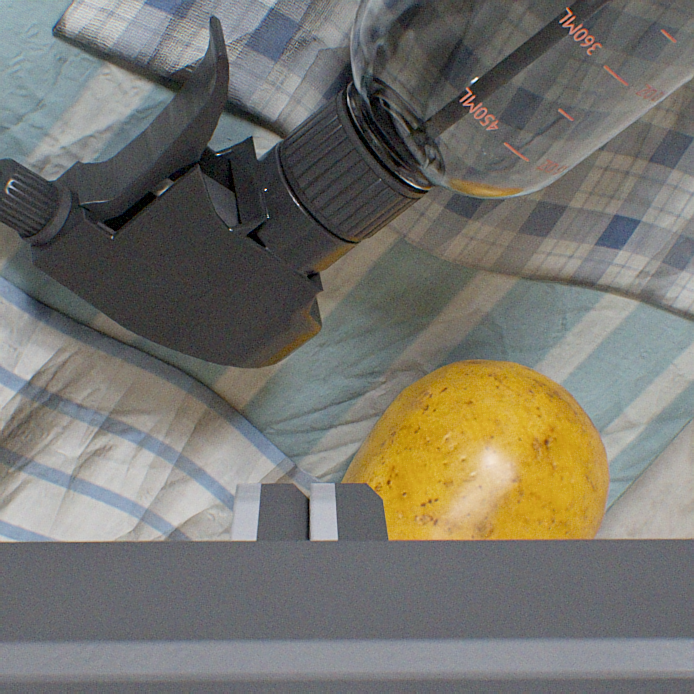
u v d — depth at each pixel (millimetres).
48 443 566
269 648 170
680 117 580
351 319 584
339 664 169
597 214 593
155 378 565
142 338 554
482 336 613
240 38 493
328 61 511
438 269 584
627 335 641
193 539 622
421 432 575
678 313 644
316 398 601
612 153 578
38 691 166
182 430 585
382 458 579
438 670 169
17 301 524
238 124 515
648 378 662
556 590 180
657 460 786
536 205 580
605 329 635
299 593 179
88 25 473
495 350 620
